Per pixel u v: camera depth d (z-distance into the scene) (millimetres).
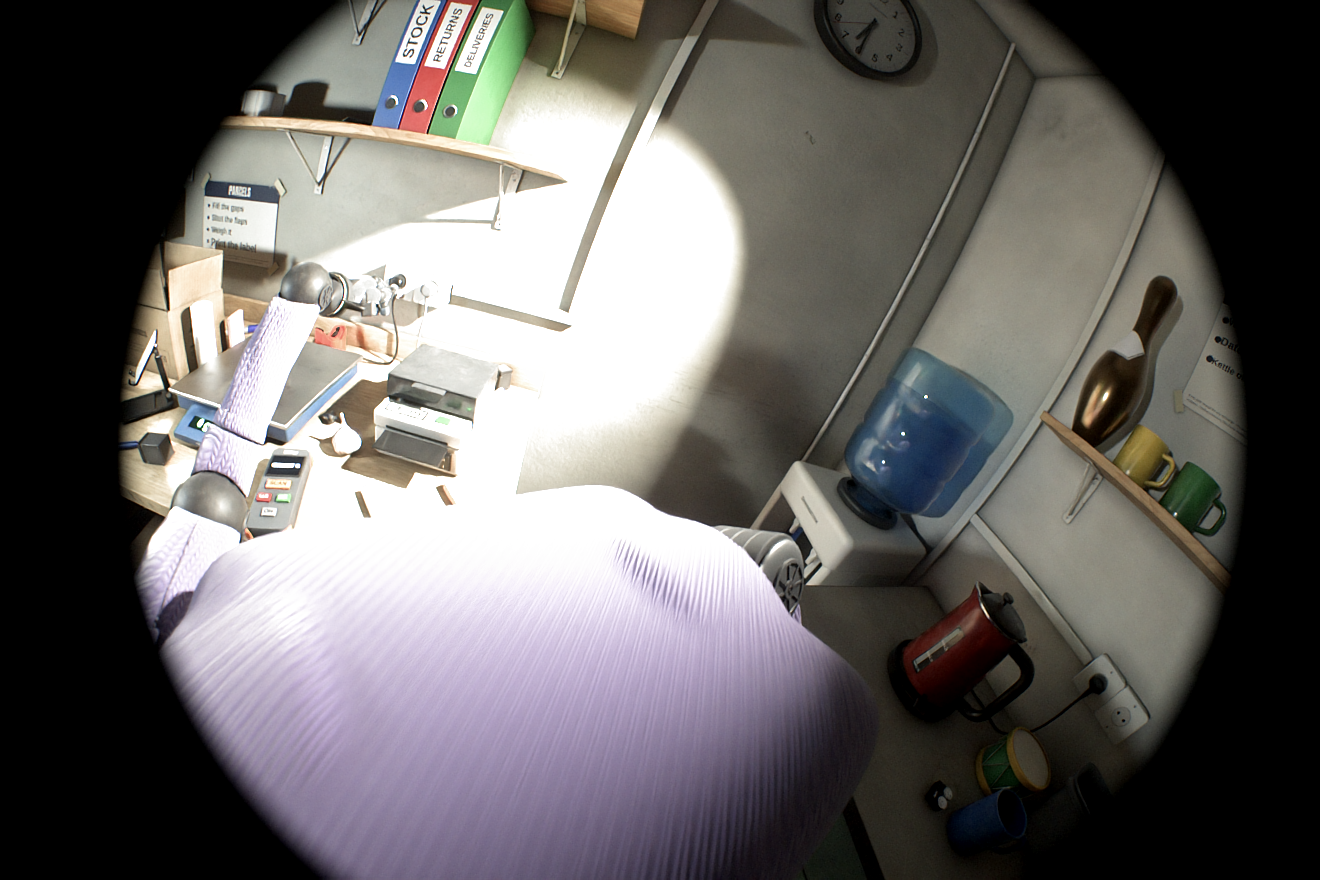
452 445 567
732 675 196
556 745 132
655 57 573
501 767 114
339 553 174
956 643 495
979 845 267
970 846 276
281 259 588
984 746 473
